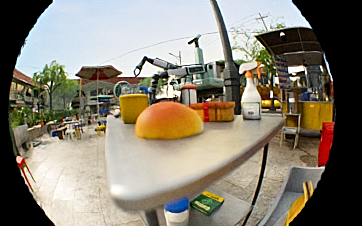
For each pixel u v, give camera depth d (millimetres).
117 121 577
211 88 1471
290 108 1514
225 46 2127
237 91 2095
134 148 188
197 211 461
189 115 268
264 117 421
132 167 123
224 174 127
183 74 1188
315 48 618
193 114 279
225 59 2189
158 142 220
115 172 109
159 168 122
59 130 2592
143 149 184
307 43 754
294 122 1622
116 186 85
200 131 274
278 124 265
